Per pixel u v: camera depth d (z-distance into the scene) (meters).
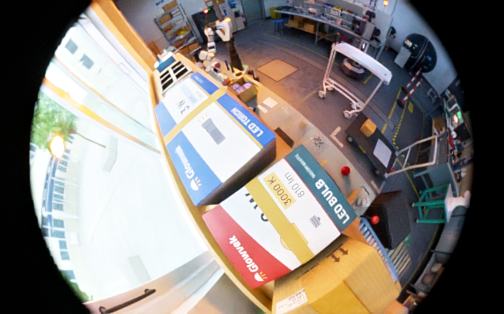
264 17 3.447
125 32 0.481
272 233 0.161
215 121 0.212
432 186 0.795
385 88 1.614
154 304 0.088
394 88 1.567
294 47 2.380
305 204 0.165
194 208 0.262
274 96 0.950
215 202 0.224
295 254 0.144
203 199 0.175
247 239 0.164
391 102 1.499
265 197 0.178
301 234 0.153
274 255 0.150
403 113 1.369
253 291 0.174
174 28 2.067
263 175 0.189
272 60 2.281
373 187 1.233
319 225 0.152
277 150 0.286
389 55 1.949
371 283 0.062
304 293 0.096
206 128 0.211
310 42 2.408
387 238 0.729
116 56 0.454
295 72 2.054
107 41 0.290
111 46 0.352
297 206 0.167
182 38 2.737
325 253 0.151
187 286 0.186
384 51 2.041
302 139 0.802
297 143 0.800
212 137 0.202
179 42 2.695
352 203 0.533
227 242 0.167
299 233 0.154
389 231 0.716
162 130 0.236
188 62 0.526
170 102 0.263
